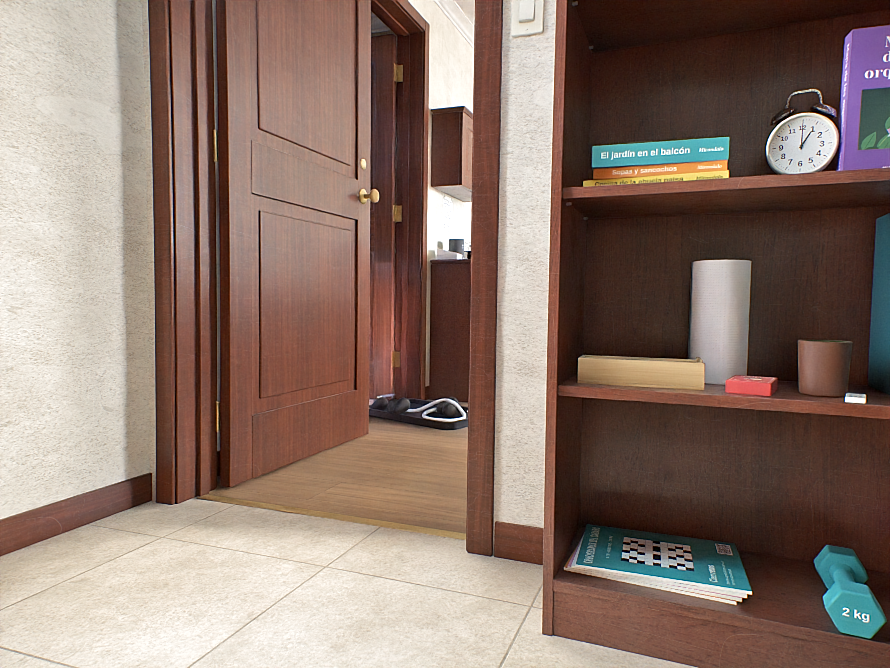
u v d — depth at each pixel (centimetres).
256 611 115.9
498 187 137.1
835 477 116.8
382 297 356.1
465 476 205.7
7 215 140.3
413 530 156.1
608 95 128.3
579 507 133.6
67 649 104.0
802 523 119.0
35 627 110.9
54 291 150.7
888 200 106.0
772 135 103.3
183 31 172.6
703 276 112.5
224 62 182.5
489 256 138.2
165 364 173.0
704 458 124.6
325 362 234.8
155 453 177.4
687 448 125.6
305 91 218.3
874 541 115.1
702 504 125.1
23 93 143.1
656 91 125.0
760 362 120.3
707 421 124.1
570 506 122.7
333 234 237.1
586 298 131.5
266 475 204.3
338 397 243.1
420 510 171.8
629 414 129.4
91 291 159.6
